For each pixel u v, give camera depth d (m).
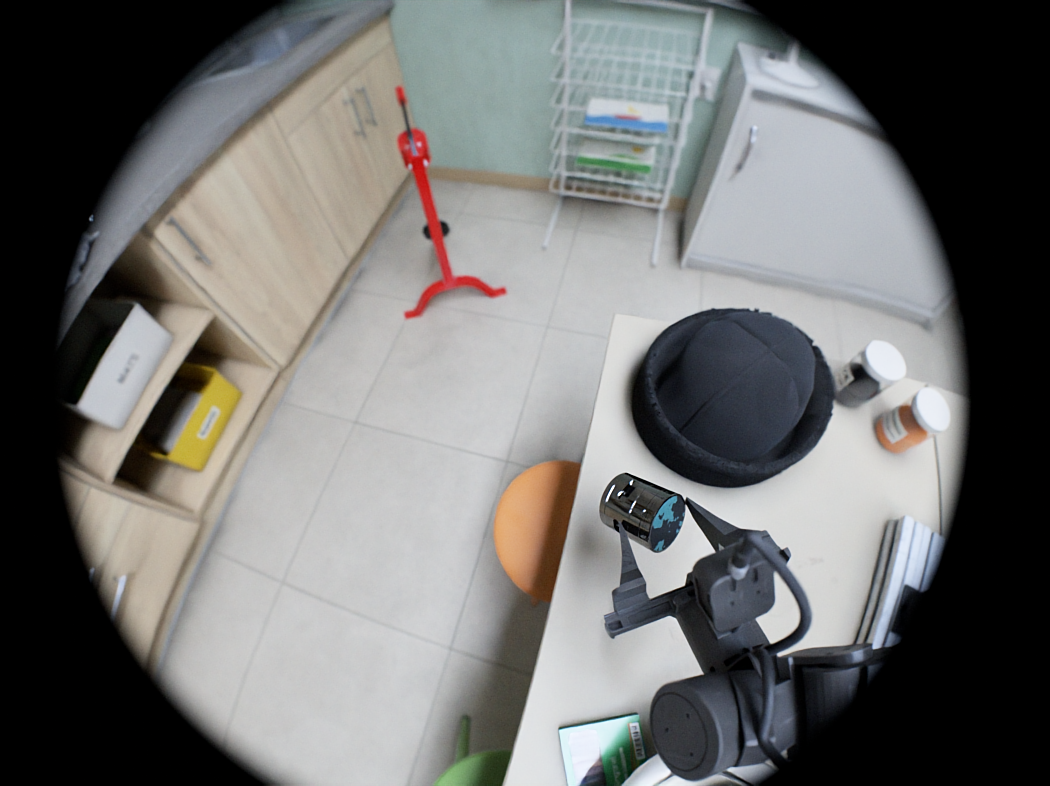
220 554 1.283
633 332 0.703
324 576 1.237
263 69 1.073
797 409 0.486
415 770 0.974
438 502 1.328
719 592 0.238
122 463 1.280
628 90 1.492
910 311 1.486
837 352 1.492
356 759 0.989
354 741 1.013
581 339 1.593
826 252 1.433
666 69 1.377
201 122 0.936
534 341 1.603
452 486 1.350
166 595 1.075
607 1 1.221
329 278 1.573
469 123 1.809
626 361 0.676
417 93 1.730
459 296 1.738
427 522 1.300
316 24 1.335
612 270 1.751
